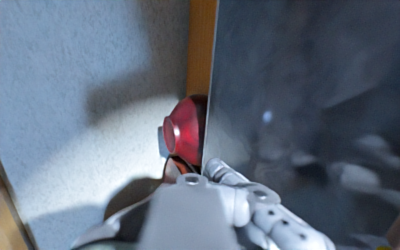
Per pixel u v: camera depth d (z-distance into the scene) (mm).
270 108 136
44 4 266
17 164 331
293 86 118
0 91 283
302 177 120
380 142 83
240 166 177
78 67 312
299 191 123
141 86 368
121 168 422
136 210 71
